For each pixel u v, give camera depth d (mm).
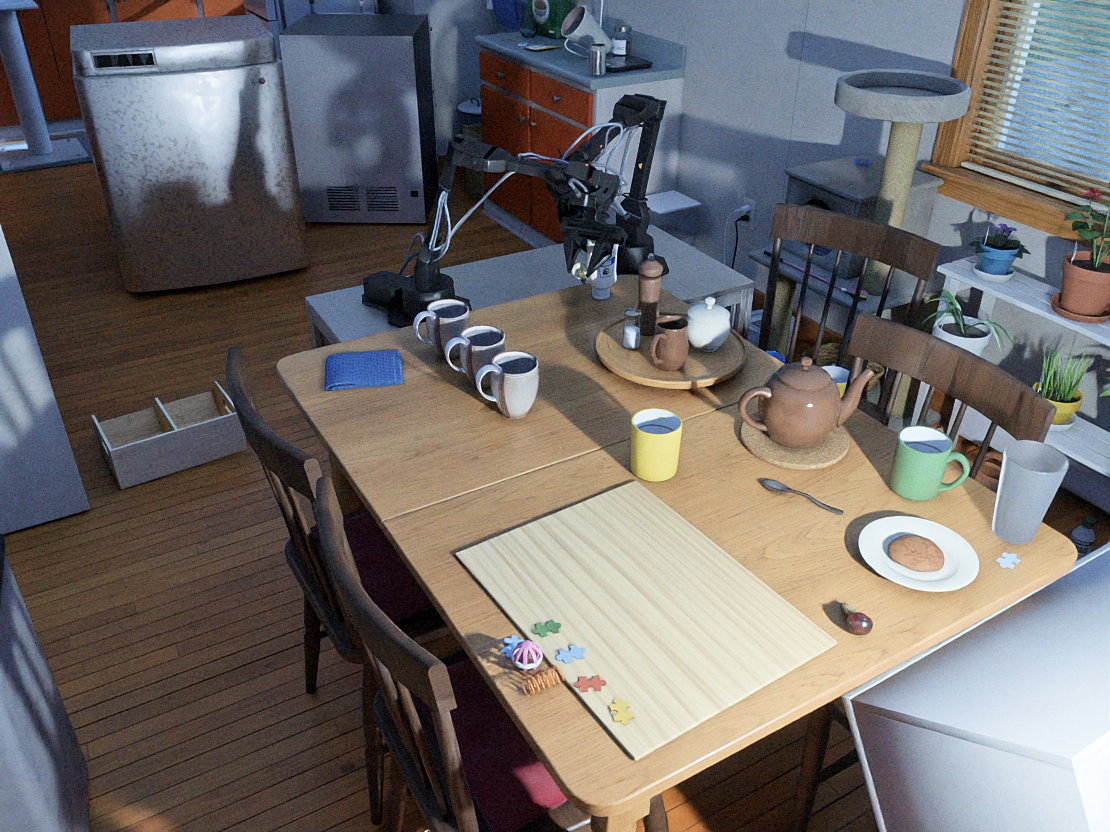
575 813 1397
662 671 1227
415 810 1910
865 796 1945
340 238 4505
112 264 4223
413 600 1745
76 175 5264
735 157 3724
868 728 1309
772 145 3530
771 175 3577
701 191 3962
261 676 2205
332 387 1835
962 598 1355
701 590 1357
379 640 1133
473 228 4628
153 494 2793
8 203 4877
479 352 1776
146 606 2397
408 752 1472
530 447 1673
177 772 1982
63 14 5653
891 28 2946
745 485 1582
